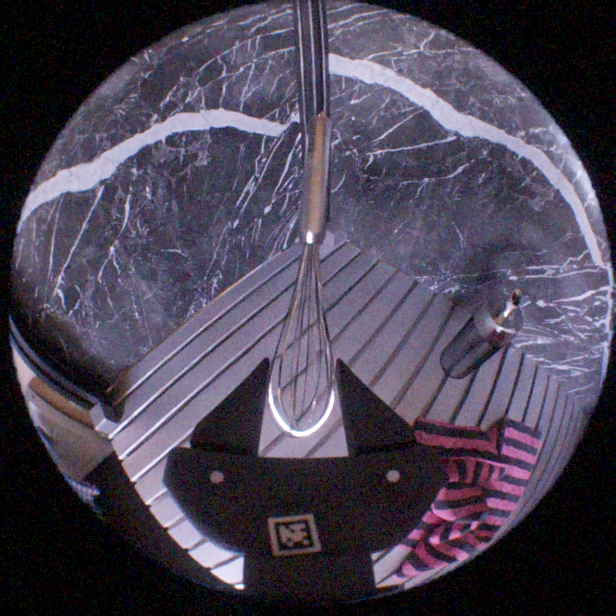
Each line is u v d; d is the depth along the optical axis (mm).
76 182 142
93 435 604
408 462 86
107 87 83
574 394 224
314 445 277
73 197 149
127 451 244
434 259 380
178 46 111
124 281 266
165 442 264
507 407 275
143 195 229
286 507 67
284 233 482
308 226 161
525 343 311
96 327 253
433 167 278
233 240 391
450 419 284
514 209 222
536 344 290
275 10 123
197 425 105
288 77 259
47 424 323
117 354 303
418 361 336
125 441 254
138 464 234
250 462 86
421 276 425
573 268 178
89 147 131
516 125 143
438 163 268
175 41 97
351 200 432
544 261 220
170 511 195
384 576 129
